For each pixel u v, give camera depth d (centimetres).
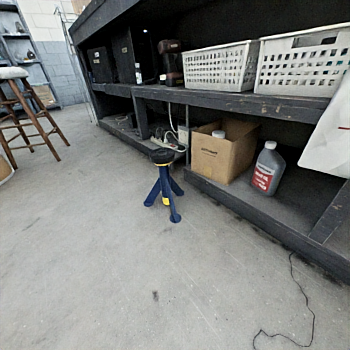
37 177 120.0
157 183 77.8
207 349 41.2
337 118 33.2
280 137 109.9
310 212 62.1
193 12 123.6
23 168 134.2
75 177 115.5
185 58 75.4
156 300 50.8
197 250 63.2
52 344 44.4
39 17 310.1
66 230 76.7
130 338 44.1
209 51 63.5
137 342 43.4
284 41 43.9
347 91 30.9
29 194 103.2
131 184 102.9
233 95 58.0
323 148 37.0
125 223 77.2
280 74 48.0
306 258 57.3
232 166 74.3
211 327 44.6
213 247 63.6
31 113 120.0
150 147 124.7
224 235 67.5
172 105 186.6
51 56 342.0
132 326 46.1
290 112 46.6
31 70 331.7
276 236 63.7
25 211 90.2
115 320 47.6
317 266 54.9
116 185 103.3
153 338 43.7
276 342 41.2
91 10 109.4
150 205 85.3
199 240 66.6
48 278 59.1
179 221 75.1
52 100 342.8
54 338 45.4
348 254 48.4
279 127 108.0
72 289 55.4
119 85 130.7
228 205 78.7
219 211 78.5
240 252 61.1
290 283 51.5
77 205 90.7
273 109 49.8
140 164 123.2
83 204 91.0
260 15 93.0
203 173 87.2
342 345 39.9
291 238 58.9
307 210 63.0
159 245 66.3
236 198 72.6
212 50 62.3
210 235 68.1
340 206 43.6
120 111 231.3
